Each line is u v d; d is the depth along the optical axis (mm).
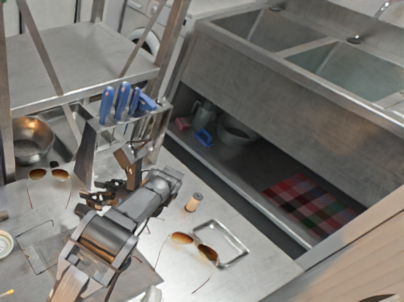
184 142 2109
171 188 600
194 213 931
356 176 1322
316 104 1355
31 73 921
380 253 873
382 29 1477
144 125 938
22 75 914
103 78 911
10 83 886
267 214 1756
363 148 1267
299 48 1497
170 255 841
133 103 830
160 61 944
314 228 1681
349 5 1584
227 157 2023
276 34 1797
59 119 1366
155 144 1009
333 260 1002
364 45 1527
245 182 1887
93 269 811
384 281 879
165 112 921
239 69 1593
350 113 1263
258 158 2022
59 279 429
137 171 683
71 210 931
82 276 412
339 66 1600
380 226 862
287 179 1907
